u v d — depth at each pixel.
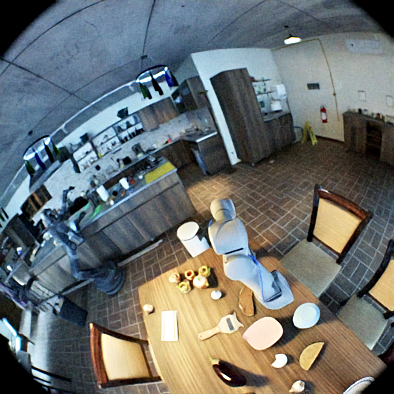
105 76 1.582
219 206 0.418
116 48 1.003
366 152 1.933
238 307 0.633
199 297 0.748
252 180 2.866
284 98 3.450
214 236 0.303
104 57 1.051
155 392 0.549
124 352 0.528
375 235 1.008
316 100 2.703
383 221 1.031
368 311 0.372
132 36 0.913
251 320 0.554
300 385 0.171
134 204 2.033
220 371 0.340
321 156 2.645
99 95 2.193
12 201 2.598
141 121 3.796
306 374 0.218
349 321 0.417
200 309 0.686
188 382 0.341
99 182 4.139
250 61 2.668
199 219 2.519
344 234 0.687
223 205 0.420
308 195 2.011
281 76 3.105
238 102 2.477
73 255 1.375
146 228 2.253
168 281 0.898
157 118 3.942
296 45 1.958
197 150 3.452
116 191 2.136
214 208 0.440
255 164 3.325
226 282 0.775
